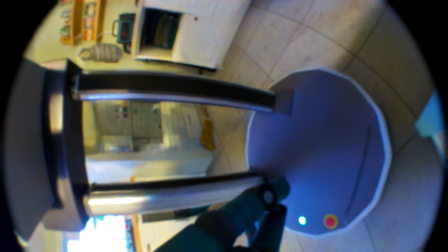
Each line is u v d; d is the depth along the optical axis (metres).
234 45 1.257
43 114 0.198
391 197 0.346
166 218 1.944
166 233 1.331
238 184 0.571
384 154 0.249
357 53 0.420
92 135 2.130
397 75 0.288
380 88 0.369
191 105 2.222
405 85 0.267
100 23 0.895
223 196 0.545
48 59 0.853
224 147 1.497
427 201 0.192
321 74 0.391
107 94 0.311
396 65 0.279
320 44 0.570
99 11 0.752
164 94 0.375
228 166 1.437
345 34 0.439
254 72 1.048
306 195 0.467
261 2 0.865
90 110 1.765
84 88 0.270
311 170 0.453
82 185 0.342
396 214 0.314
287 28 0.724
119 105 1.928
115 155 1.282
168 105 2.041
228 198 0.558
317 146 0.432
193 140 1.836
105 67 1.408
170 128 1.811
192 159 1.637
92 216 0.339
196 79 0.404
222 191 0.537
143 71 0.334
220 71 1.520
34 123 0.168
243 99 0.491
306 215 0.462
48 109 0.203
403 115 0.300
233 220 0.068
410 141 0.282
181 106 2.128
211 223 0.063
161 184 0.486
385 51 0.302
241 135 1.238
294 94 0.496
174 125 1.863
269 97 0.540
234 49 1.262
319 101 0.412
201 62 1.329
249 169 0.720
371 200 0.274
